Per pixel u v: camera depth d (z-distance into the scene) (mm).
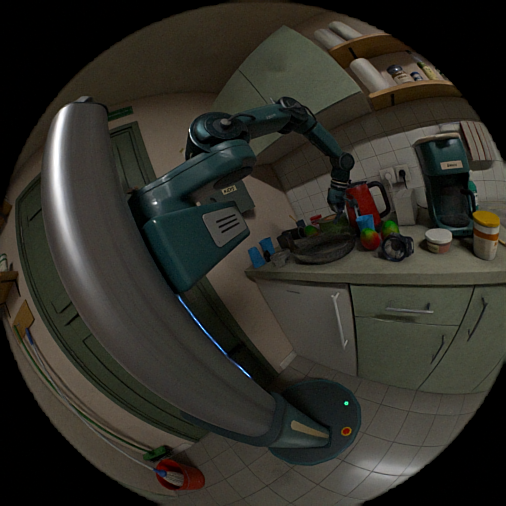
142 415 418
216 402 100
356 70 203
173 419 530
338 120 488
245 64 341
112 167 76
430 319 245
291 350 1137
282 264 689
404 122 300
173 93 541
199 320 737
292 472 263
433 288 222
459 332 155
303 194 1019
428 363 264
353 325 527
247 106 547
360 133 512
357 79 286
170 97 538
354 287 428
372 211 503
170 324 101
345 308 515
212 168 186
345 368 727
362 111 386
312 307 656
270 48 219
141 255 97
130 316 74
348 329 555
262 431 126
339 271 442
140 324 79
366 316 439
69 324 299
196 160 179
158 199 177
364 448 249
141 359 70
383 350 434
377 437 269
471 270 116
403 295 304
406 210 410
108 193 73
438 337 225
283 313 879
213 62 386
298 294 680
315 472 223
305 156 830
